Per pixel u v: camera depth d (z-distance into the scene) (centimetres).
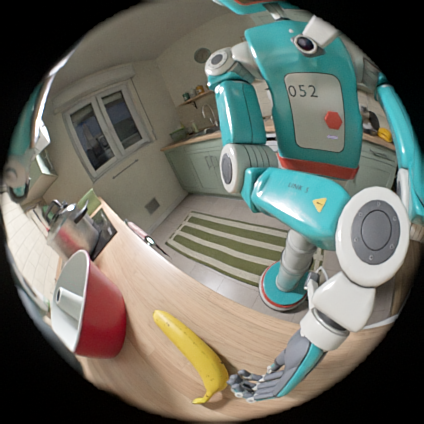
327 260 78.8
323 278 70.4
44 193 54.3
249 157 17.5
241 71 15.5
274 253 105.6
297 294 62.0
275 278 76.7
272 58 9.2
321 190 7.8
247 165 17.3
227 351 9.9
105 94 87.9
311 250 35.9
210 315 14.8
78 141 83.7
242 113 17.1
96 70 52.6
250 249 117.5
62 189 76.4
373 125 39.3
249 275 99.0
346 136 11.4
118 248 32.8
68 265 17.6
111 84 84.2
